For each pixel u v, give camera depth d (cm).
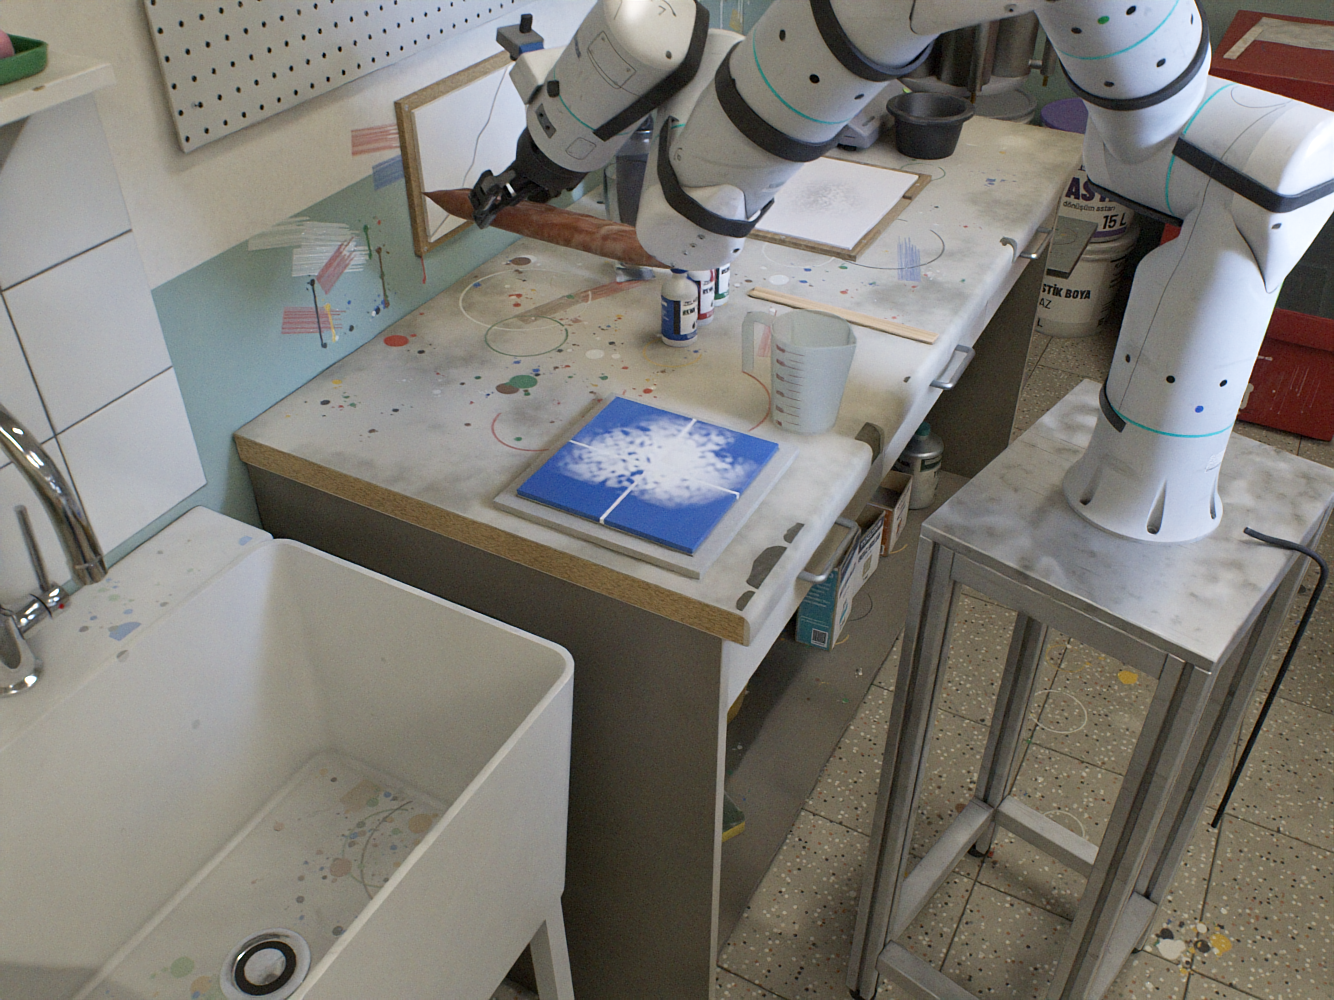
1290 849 196.1
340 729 140.1
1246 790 205.9
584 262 168.1
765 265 167.1
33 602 109.2
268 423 135.6
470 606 130.5
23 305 106.4
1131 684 226.0
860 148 202.4
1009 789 206.3
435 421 135.8
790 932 184.4
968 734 216.3
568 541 118.5
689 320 146.7
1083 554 117.9
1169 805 161.9
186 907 126.5
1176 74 93.0
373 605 124.4
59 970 115.6
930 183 190.3
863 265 167.0
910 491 237.1
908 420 157.3
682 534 116.3
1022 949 181.9
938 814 202.1
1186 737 112.3
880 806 149.0
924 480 242.0
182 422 127.1
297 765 140.3
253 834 134.0
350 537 134.6
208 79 115.4
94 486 119.2
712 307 152.6
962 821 183.9
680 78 104.2
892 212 180.4
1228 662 145.1
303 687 137.1
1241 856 195.1
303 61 125.5
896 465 243.1
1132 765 118.2
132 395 120.1
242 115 120.4
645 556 115.6
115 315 115.5
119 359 117.4
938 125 192.2
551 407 138.1
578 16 171.5
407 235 151.8
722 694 118.7
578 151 114.7
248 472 138.7
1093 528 121.2
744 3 217.9
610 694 126.9
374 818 135.7
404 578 133.8
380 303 151.0
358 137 138.6
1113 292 326.0
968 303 158.3
